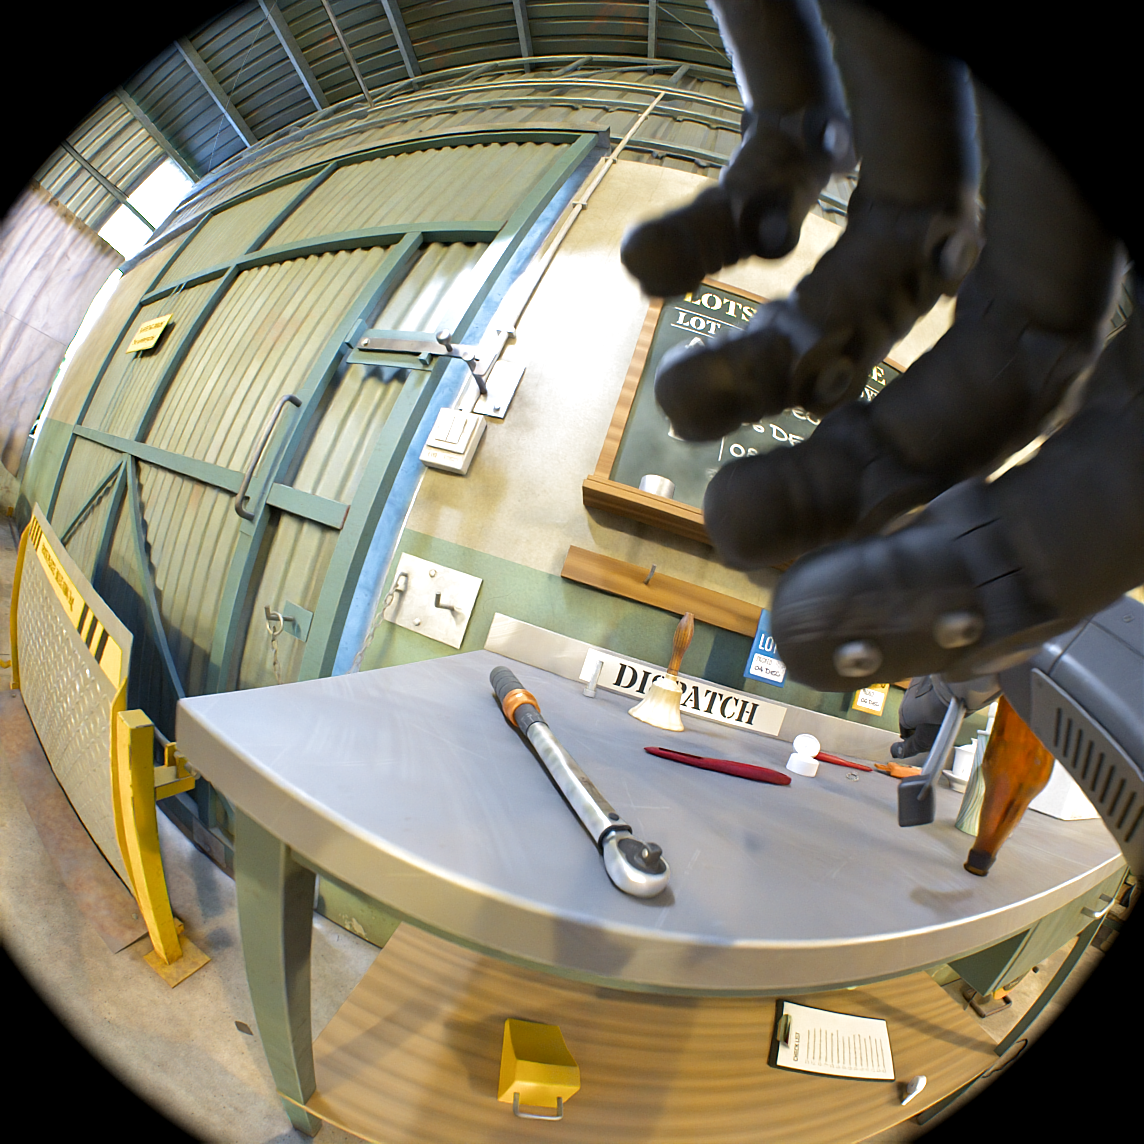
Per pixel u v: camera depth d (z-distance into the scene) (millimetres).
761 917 114
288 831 116
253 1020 282
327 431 780
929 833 216
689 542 732
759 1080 240
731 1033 377
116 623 385
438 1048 295
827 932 99
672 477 726
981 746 236
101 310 1386
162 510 835
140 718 351
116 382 992
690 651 710
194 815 655
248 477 664
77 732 375
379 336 736
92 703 375
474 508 774
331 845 114
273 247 869
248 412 830
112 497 812
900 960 83
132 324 1064
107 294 1444
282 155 1409
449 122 1237
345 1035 256
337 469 768
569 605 737
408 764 183
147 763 345
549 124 825
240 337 884
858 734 628
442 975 460
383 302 827
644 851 133
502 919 106
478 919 107
